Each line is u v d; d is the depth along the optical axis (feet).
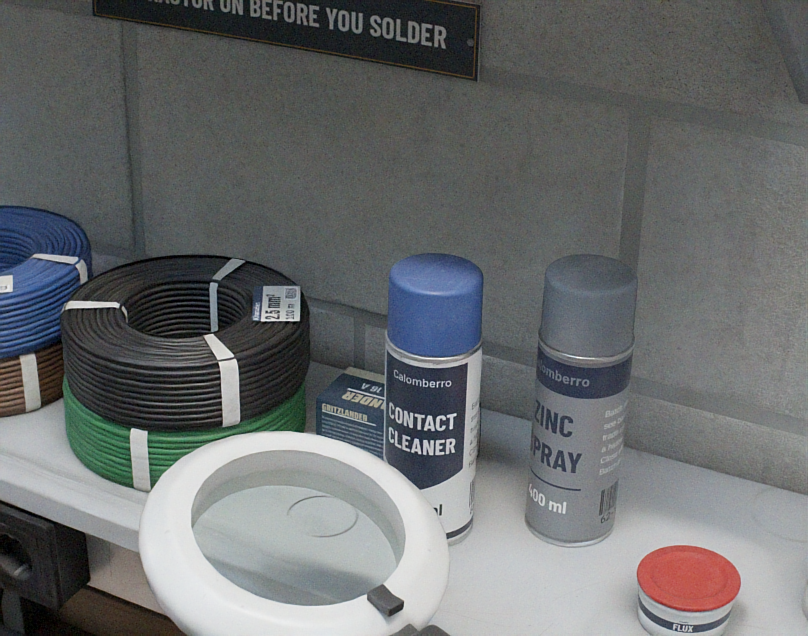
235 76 3.982
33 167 4.455
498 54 3.604
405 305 3.194
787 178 3.395
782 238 3.460
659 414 3.803
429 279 3.206
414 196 3.877
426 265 3.266
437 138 3.778
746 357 3.627
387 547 3.449
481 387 4.023
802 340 3.539
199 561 2.672
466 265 3.273
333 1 3.738
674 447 3.821
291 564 3.380
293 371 3.644
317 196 4.016
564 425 3.323
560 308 3.219
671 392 3.766
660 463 3.788
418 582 2.733
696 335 3.667
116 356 3.485
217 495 2.928
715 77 3.374
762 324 3.572
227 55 3.967
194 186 4.195
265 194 4.092
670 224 3.580
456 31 3.616
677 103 3.450
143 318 3.826
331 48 3.796
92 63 4.190
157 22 4.012
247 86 3.978
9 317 3.762
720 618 3.128
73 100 4.277
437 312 3.174
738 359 3.639
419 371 3.239
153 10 4.002
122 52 4.130
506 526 3.534
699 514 3.588
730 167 3.450
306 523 3.525
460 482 3.392
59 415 3.919
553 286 3.219
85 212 4.428
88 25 4.143
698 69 3.386
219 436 3.557
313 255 4.100
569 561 3.414
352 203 3.974
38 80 4.309
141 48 4.088
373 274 4.034
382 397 3.733
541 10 3.506
